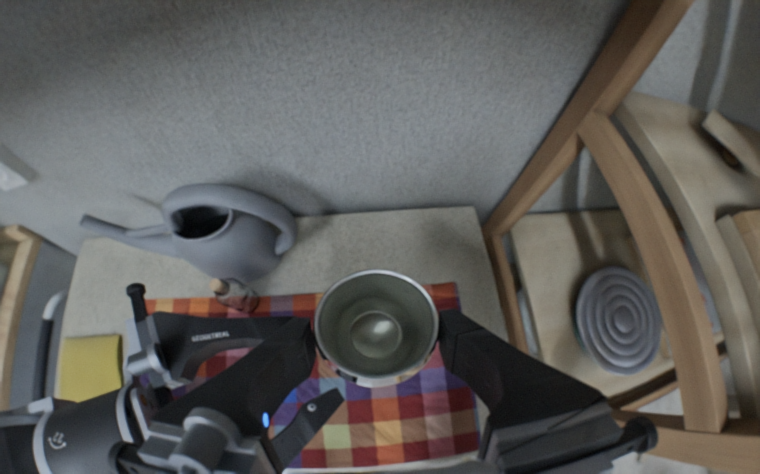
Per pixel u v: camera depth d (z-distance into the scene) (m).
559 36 0.204
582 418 0.064
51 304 0.354
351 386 0.343
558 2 0.172
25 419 0.066
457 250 0.435
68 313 0.354
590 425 0.062
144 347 0.118
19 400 0.281
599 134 0.231
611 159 0.222
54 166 0.258
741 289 0.131
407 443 0.310
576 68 0.237
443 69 0.245
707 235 0.152
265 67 0.222
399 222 0.455
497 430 0.067
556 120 0.312
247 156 0.330
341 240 0.438
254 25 0.183
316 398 0.132
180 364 0.119
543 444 0.060
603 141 0.228
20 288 0.342
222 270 0.342
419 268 0.421
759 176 0.200
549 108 0.293
